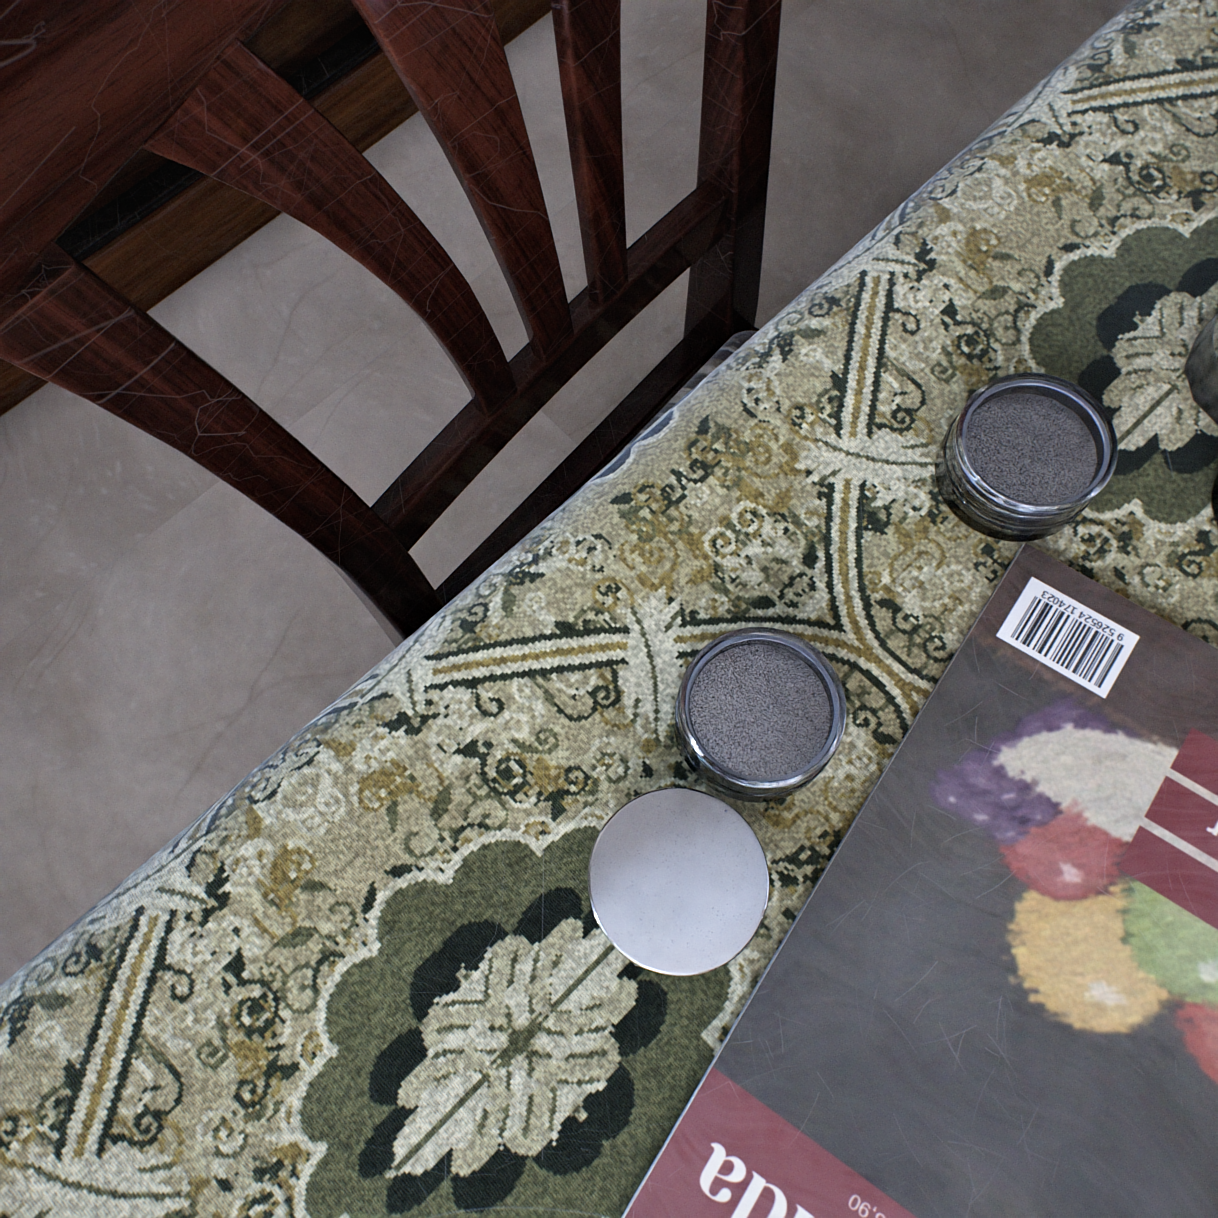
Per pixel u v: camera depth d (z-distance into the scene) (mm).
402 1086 347
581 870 367
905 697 385
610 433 791
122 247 1246
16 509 1257
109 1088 346
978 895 357
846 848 362
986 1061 341
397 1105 345
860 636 393
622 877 335
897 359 426
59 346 398
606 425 793
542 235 574
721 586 399
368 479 1262
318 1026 353
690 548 402
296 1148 342
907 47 1452
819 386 422
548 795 375
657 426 423
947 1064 341
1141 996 346
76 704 1180
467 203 1386
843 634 393
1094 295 437
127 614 1213
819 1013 346
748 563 402
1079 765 370
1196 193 451
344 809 371
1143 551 402
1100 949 351
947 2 1475
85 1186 339
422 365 1311
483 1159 340
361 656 1192
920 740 374
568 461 784
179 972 355
